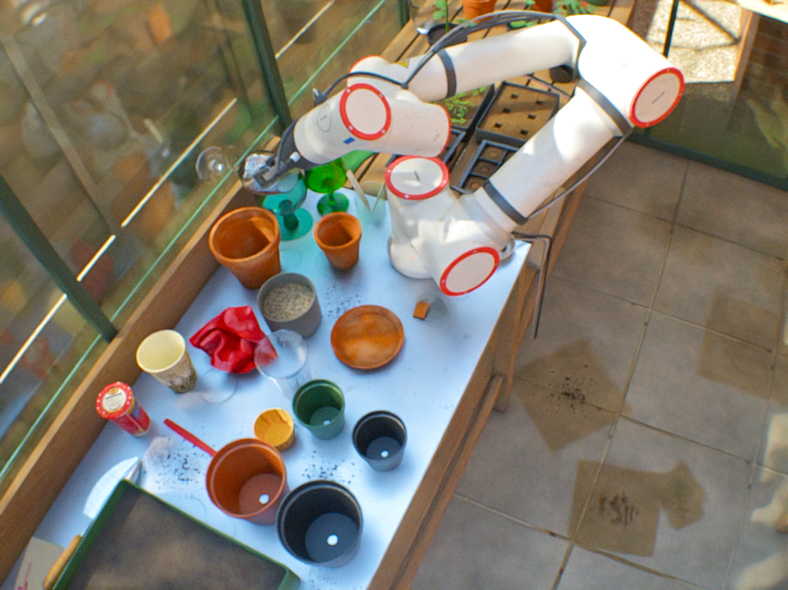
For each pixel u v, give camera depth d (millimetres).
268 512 965
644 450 1835
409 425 1115
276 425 1138
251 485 1075
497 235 1058
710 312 2076
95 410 1133
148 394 1203
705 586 1580
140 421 1118
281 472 1043
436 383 1156
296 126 919
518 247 1311
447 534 1766
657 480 1777
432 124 898
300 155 936
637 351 2030
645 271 2201
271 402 1168
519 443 1898
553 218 2015
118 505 1020
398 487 1053
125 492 1033
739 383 1914
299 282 1257
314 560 991
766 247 2203
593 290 2183
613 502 1757
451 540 1755
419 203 1128
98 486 1086
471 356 1179
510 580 1671
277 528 915
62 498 1092
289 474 1085
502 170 1055
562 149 1000
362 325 1237
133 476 1102
